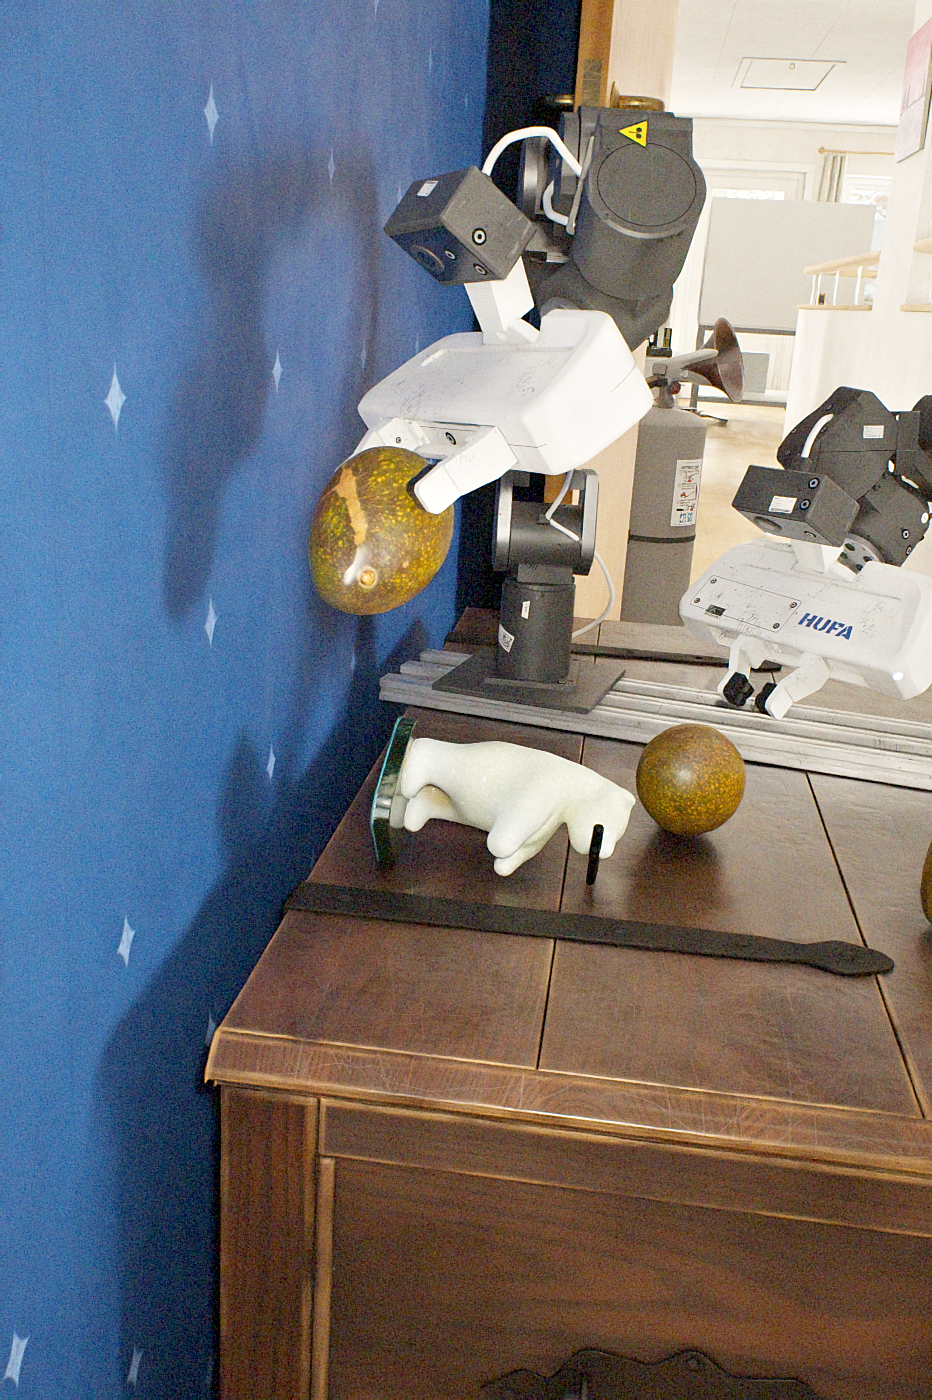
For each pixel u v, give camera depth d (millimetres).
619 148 632
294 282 842
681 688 1160
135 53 557
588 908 775
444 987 676
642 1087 602
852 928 770
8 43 449
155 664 653
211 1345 891
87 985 604
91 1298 649
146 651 639
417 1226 650
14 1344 560
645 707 1112
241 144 709
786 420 7715
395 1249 656
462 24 1417
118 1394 704
